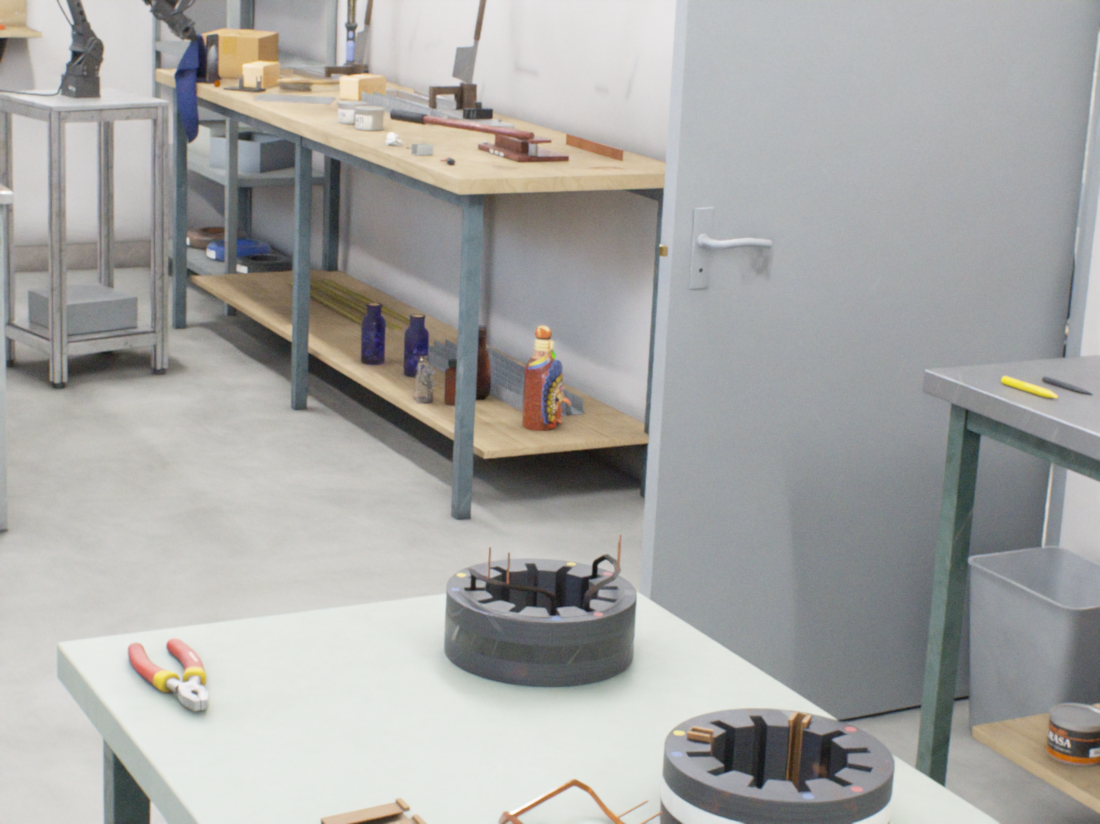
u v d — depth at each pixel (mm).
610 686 2194
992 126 4224
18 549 5221
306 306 6538
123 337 6835
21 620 4758
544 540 5485
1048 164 4320
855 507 4289
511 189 5402
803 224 4055
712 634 4188
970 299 4305
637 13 5880
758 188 3984
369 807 1863
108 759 2243
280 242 8450
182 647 2201
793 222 4043
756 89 3928
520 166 5586
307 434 6348
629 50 5933
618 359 6119
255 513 5587
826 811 1788
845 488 4264
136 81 8471
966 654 4539
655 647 2308
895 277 4196
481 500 5793
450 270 7073
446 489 5876
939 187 4196
